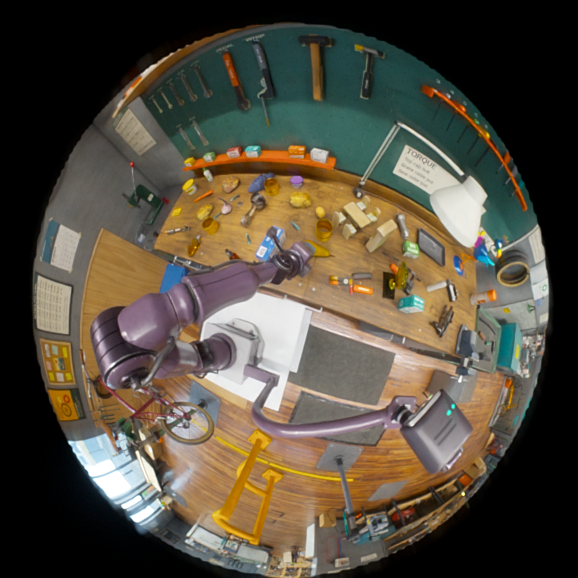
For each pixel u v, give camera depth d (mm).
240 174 769
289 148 522
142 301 96
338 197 662
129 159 502
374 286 580
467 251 505
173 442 1385
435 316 519
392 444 1107
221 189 765
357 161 507
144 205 1014
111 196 542
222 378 648
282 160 571
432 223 567
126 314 82
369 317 565
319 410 1320
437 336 503
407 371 1260
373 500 864
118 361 62
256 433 1296
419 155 298
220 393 1452
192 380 1508
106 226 629
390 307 559
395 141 312
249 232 681
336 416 1286
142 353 88
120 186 592
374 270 590
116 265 902
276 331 655
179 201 818
